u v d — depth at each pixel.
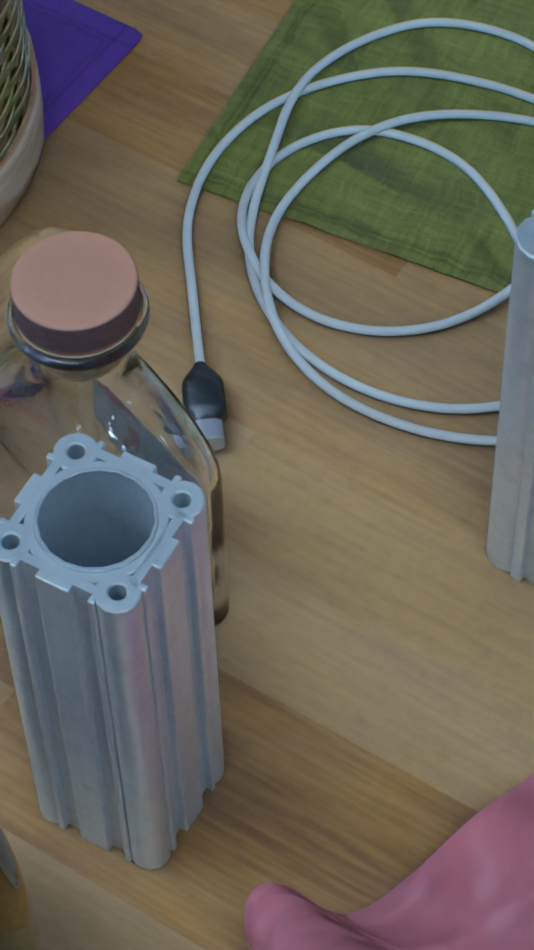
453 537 0.836
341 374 0.871
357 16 0.973
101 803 0.746
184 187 0.925
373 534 0.837
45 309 0.697
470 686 0.803
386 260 0.904
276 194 0.921
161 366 0.879
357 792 0.782
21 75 0.903
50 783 0.756
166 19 0.975
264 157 0.932
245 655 0.811
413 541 0.835
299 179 0.920
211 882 0.766
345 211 0.915
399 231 0.910
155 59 0.963
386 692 0.803
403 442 0.858
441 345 0.881
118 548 0.702
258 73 0.956
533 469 0.772
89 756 0.723
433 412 0.865
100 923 0.759
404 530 0.838
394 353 0.880
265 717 0.798
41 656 0.694
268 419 0.865
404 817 0.777
